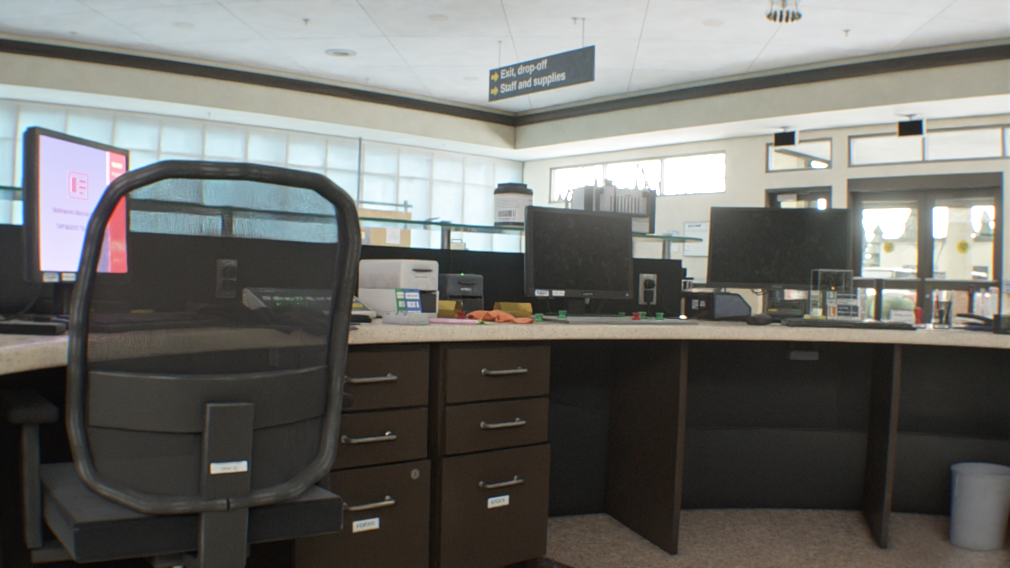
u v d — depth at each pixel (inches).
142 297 51.72
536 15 322.33
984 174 343.44
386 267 101.63
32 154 65.50
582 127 474.19
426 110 473.94
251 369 56.86
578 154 524.15
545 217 118.78
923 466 133.60
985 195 346.81
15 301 81.99
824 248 127.44
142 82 376.01
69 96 366.18
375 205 495.08
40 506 54.80
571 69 328.08
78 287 49.59
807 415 138.46
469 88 452.79
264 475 57.77
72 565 87.91
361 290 105.72
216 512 54.71
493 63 398.33
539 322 104.43
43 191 66.77
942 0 270.31
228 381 54.67
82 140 72.19
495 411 96.44
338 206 58.02
